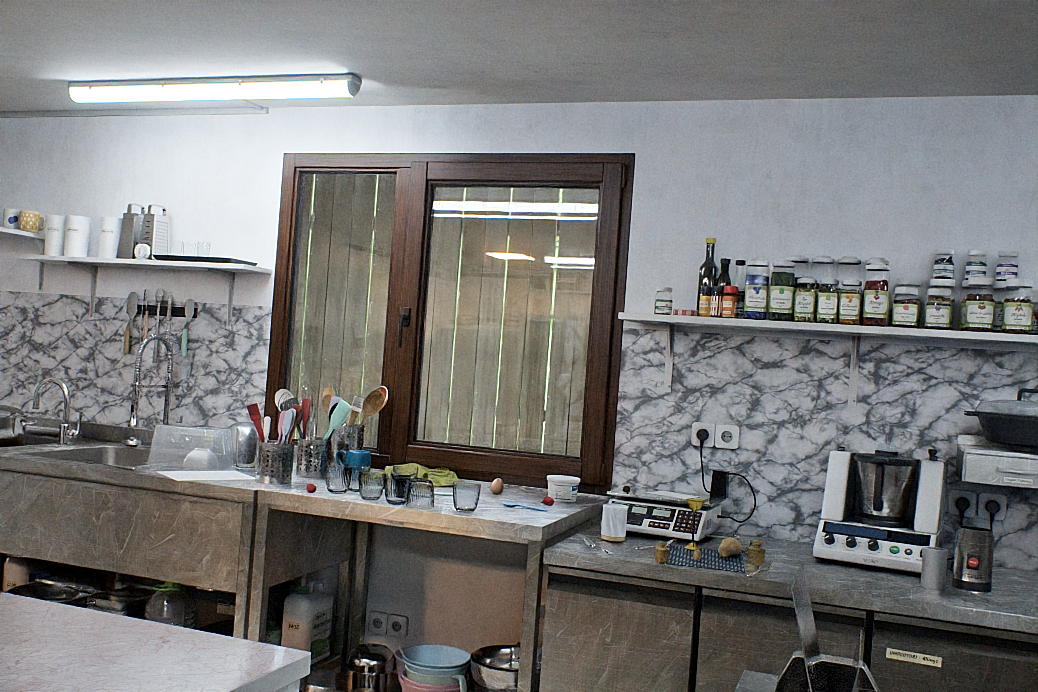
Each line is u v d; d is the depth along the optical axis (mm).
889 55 2886
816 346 3355
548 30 2884
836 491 3090
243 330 4099
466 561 3746
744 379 3430
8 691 1275
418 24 2915
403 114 3893
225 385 4119
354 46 3174
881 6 2517
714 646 2726
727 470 3439
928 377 3238
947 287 3203
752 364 3423
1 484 3550
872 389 3293
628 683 2800
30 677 1331
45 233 4289
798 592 1032
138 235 4165
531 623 2882
